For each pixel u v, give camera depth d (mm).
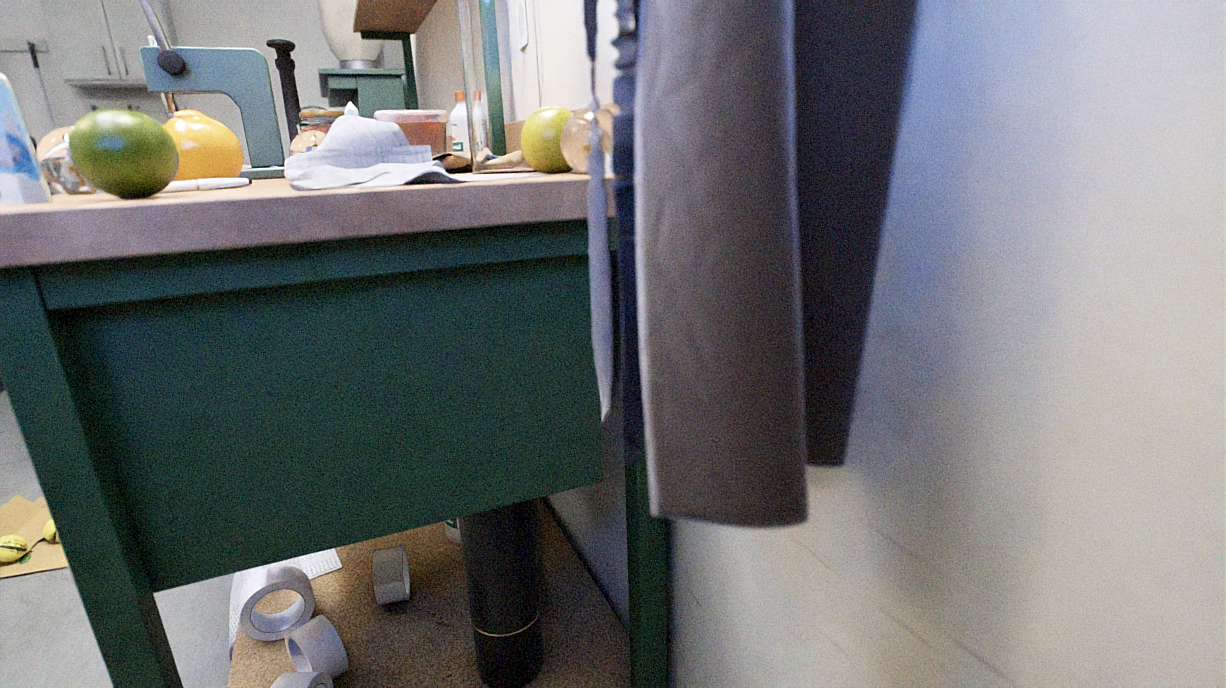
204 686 1135
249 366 583
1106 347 308
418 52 2140
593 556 1162
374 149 724
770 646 642
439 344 652
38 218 438
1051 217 323
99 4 3751
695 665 819
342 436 636
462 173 867
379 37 2051
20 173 496
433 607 1063
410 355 643
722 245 342
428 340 646
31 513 1695
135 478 569
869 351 456
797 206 418
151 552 591
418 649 973
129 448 561
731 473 375
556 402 727
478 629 871
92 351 530
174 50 914
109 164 482
